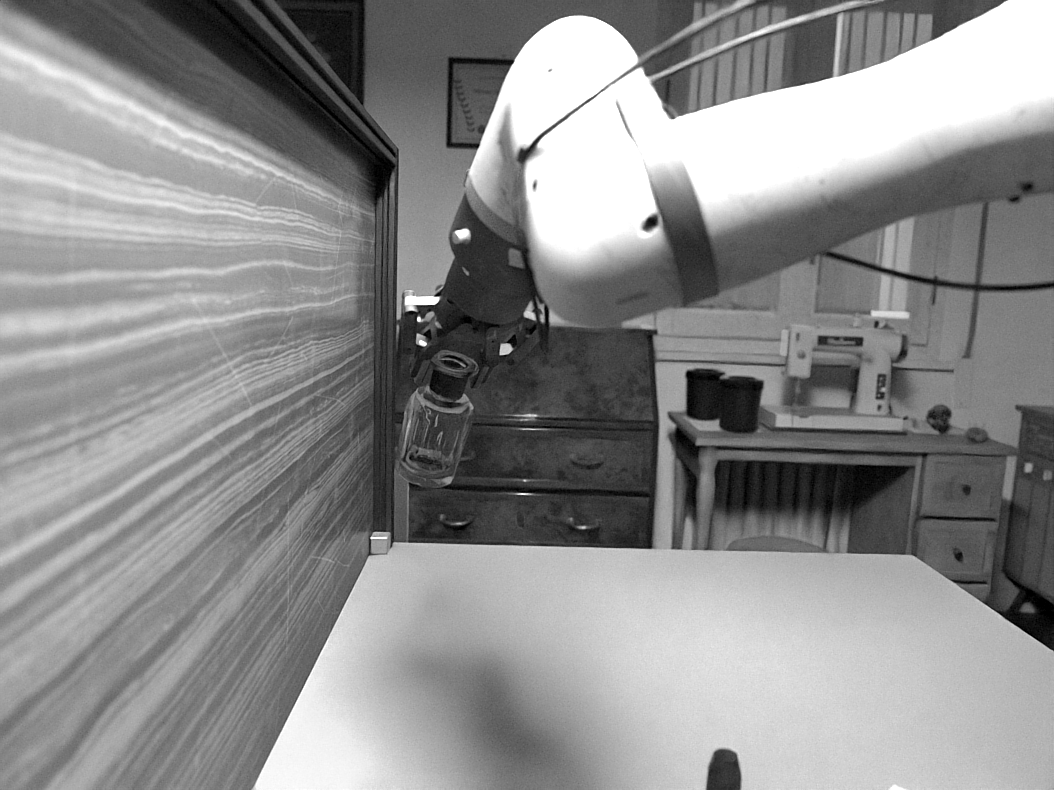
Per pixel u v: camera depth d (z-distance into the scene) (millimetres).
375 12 2690
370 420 1196
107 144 389
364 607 1028
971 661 933
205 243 521
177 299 480
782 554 1293
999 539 2976
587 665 894
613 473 2448
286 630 753
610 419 2428
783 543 2258
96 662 394
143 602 445
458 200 2783
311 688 821
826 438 2301
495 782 678
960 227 2807
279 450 712
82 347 372
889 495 2453
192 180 496
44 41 332
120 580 417
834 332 2424
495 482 2446
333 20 2687
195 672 526
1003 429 2914
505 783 677
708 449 2278
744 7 374
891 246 2797
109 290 396
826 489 2836
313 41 2697
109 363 399
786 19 2674
